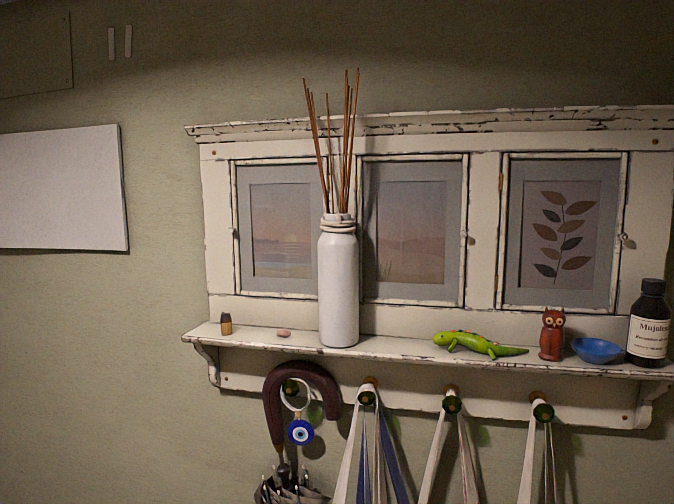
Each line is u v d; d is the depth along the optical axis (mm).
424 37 603
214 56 687
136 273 792
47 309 866
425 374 660
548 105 576
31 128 805
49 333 875
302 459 764
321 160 647
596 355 529
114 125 738
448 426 685
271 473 786
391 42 615
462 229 610
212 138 681
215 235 714
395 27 610
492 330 624
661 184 538
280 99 670
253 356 732
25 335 896
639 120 525
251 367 737
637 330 526
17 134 790
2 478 1003
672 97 535
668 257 566
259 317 718
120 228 768
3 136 797
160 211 758
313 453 756
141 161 752
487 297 619
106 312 825
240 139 672
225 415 791
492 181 592
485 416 647
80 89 762
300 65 654
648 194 544
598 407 602
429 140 605
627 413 592
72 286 838
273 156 667
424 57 607
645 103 544
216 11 674
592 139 551
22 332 897
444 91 608
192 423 814
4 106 815
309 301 690
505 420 660
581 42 553
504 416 639
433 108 615
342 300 606
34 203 807
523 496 609
